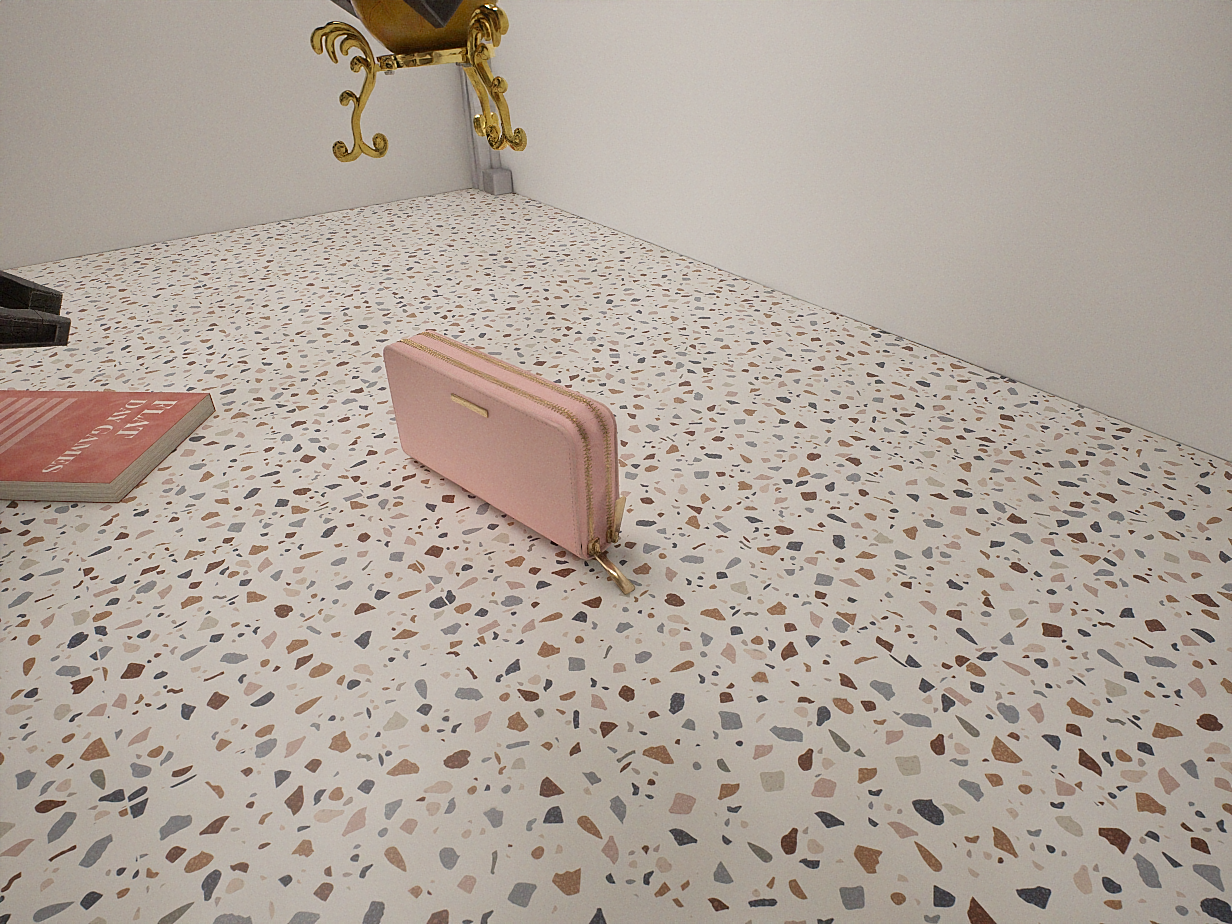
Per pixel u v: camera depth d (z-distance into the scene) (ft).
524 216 3.940
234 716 1.291
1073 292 2.064
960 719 1.259
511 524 1.731
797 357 2.447
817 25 2.433
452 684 1.343
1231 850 1.061
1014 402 2.170
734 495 1.811
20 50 3.105
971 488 1.816
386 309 2.870
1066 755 1.197
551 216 3.930
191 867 1.070
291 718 1.286
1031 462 1.907
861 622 1.451
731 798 1.147
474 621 1.473
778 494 1.811
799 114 2.603
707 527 1.709
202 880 1.054
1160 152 1.797
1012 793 1.144
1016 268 2.170
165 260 3.439
